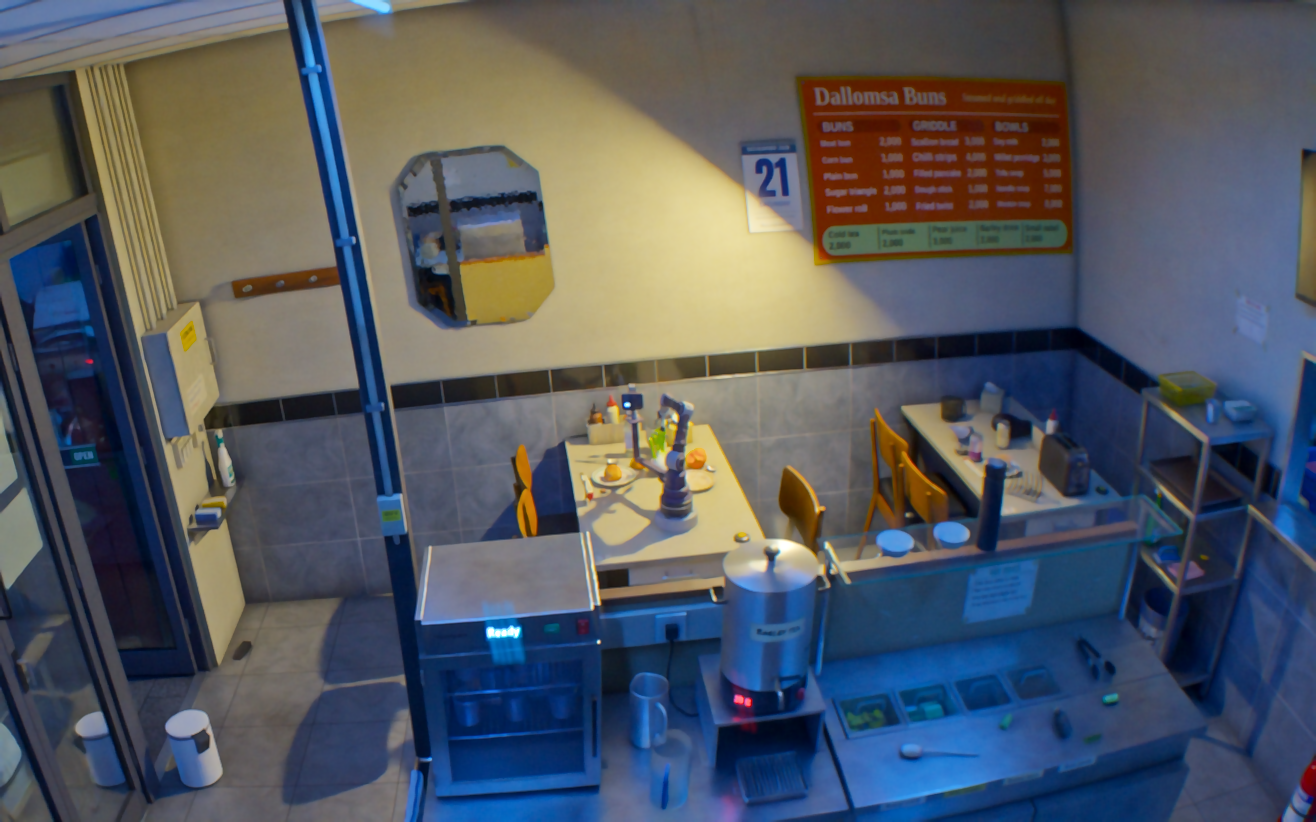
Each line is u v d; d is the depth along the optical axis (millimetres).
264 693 4516
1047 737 1832
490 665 2200
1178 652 2657
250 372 4772
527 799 2318
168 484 4449
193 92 4265
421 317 4479
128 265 4160
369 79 4078
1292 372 1914
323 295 4539
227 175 4398
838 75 3522
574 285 4253
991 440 3522
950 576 2231
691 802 2142
